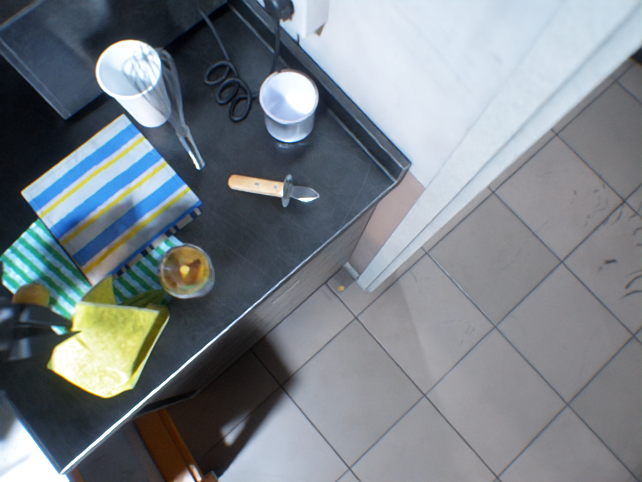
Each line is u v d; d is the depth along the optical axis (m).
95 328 0.625
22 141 0.825
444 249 1.760
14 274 0.775
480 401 1.657
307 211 0.812
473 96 0.557
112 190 0.804
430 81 0.603
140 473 1.288
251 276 0.788
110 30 0.740
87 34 0.716
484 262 1.754
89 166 0.812
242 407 1.635
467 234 1.773
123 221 0.795
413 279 1.735
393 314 1.709
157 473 1.360
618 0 0.342
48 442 0.731
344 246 1.209
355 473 1.601
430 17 0.525
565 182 1.822
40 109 0.837
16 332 0.762
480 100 0.552
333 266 1.407
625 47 0.372
